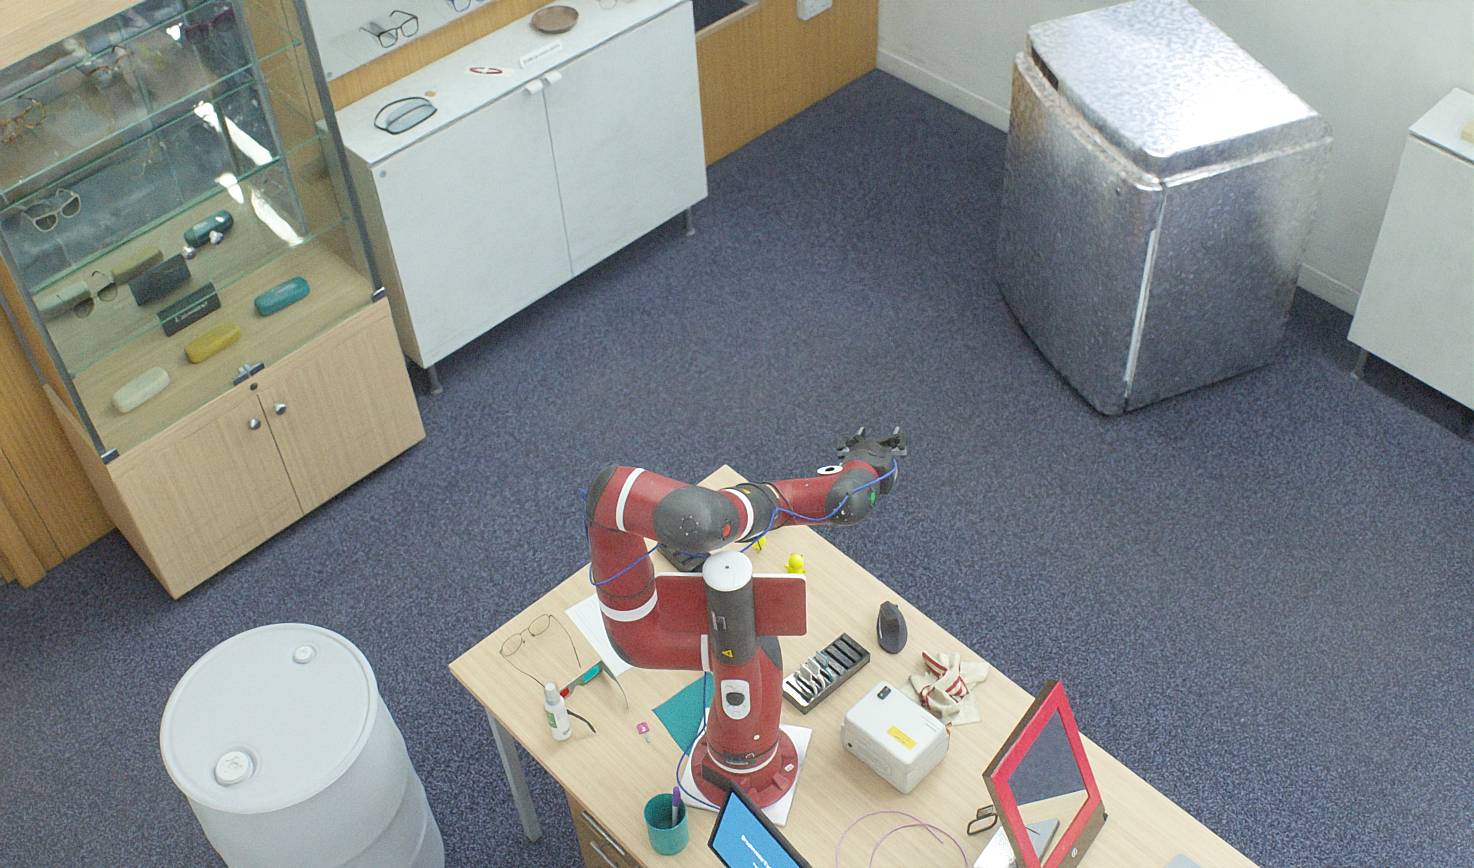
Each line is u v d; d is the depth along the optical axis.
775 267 5.044
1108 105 3.932
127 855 3.578
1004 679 2.956
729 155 5.519
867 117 5.646
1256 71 4.020
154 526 3.898
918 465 4.367
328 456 4.234
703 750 2.859
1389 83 4.167
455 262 4.412
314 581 4.185
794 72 5.552
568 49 4.343
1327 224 4.617
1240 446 4.342
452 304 4.492
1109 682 3.790
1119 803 2.739
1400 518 4.105
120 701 3.917
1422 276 4.070
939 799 2.774
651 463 4.436
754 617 2.498
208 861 3.560
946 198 5.262
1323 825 3.450
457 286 4.468
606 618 2.594
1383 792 3.497
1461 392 4.167
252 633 3.145
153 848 3.591
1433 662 3.753
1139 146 3.797
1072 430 4.430
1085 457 4.349
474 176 4.290
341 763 2.899
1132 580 4.019
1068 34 4.195
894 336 4.767
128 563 4.269
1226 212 3.973
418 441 4.558
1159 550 4.086
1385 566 3.989
